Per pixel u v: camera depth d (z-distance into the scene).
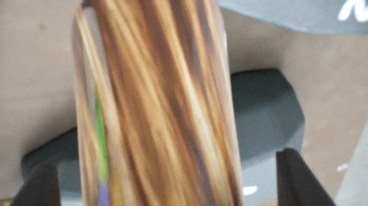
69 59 0.467
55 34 0.454
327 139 0.582
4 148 0.487
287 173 0.149
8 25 0.441
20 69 0.459
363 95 0.569
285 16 0.433
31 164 0.489
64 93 0.479
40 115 0.482
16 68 0.458
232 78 0.511
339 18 0.443
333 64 0.542
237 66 0.514
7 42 0.447
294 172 0.148
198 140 0.168
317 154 0.587
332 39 0.529
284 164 0.151
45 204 0.145
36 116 0.482
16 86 0.465
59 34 0.455
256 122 0.495
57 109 0.484
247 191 0.499
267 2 0.427
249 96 0.503
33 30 0.448
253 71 0.517
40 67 0.463
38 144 0.494
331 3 0.435
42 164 0.155
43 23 0.448
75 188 0.479
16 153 0.492
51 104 0.481
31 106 0.477
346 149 0.595
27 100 0.473
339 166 0.603
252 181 0.497
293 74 0.534
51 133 0.493
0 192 0.505
